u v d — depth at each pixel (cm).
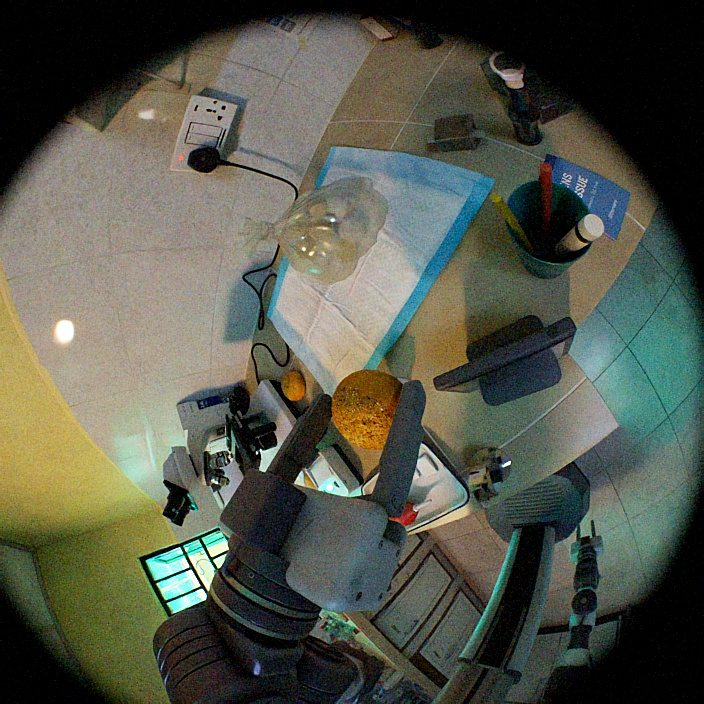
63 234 14.6
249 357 73.8
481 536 105.3
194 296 45.6
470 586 112.4
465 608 97.7
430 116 13.9
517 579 43.1
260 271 51.8
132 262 29.2
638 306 28.3
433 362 28.5
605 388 48.0
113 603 60.2
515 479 22.0
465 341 24.4
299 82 14.8
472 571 111.0
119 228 22.4
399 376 33.3
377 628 81.0
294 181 35.5
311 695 5.5
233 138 21.3
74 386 35.2
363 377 16.6
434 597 101.8
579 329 53.4
